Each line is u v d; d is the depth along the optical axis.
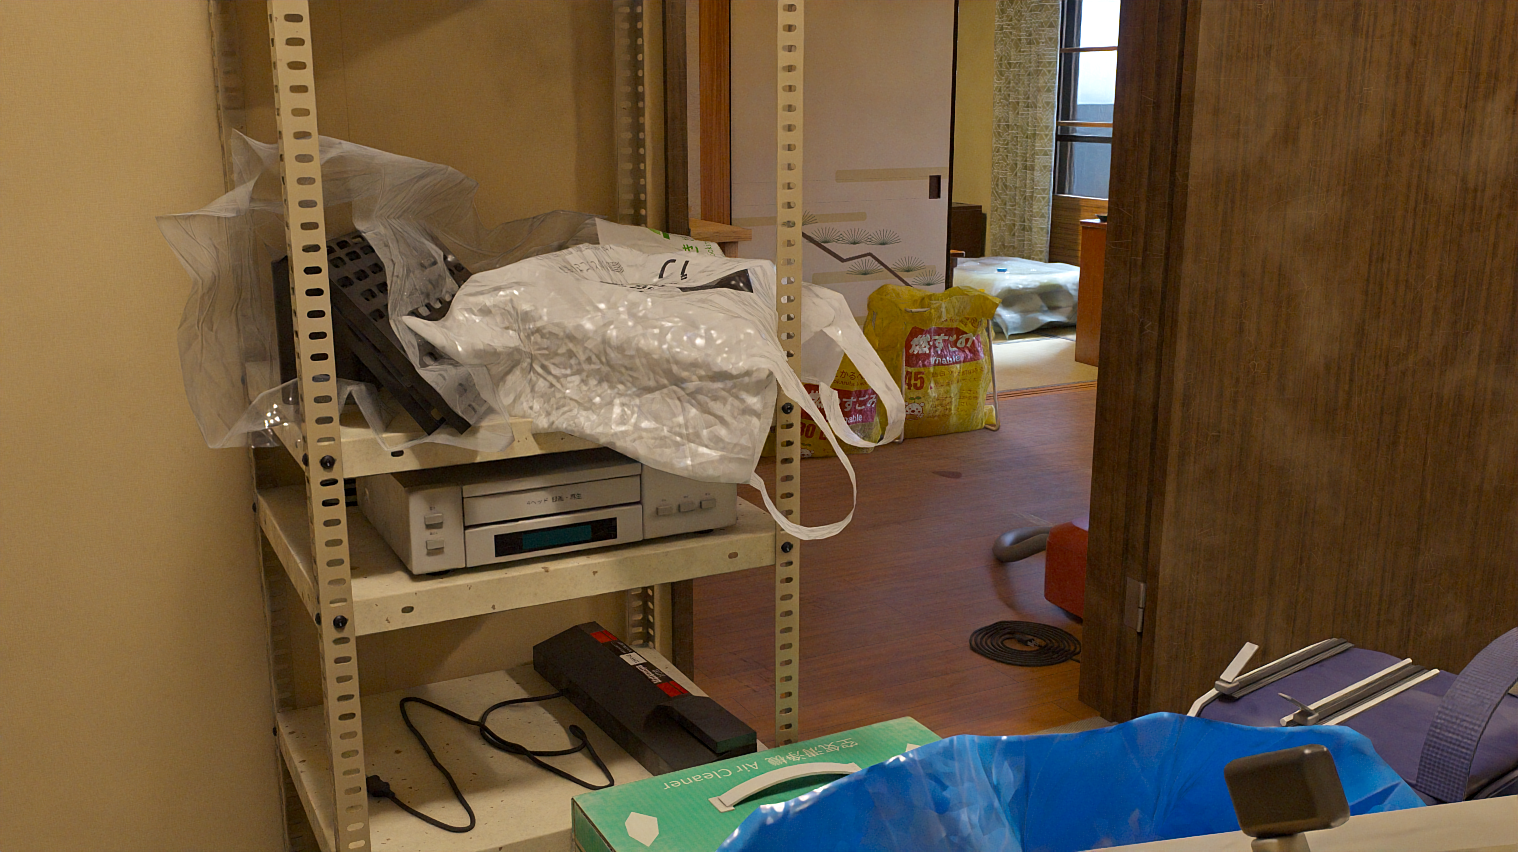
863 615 3.166
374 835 1.539
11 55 1.561
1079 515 3.905
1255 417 2.467
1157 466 2.456
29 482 1.663
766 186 4.723
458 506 1.430
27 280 1.616
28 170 1.592
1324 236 2.427
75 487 1.687
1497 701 0.783
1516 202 2.551
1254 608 2.566
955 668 2.876
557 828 1.553
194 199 1.679
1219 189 2.334
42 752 1.735
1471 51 2.440
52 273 1.626
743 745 1.631
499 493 1.452
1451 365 2.589
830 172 4.824
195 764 1.826
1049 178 7.828
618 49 1.862
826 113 4.767
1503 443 2.676
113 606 1.737
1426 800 0.809
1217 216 2.345
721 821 1.470
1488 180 2.518
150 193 1.655
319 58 1.709
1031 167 7.973
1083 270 5.996
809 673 2.852
